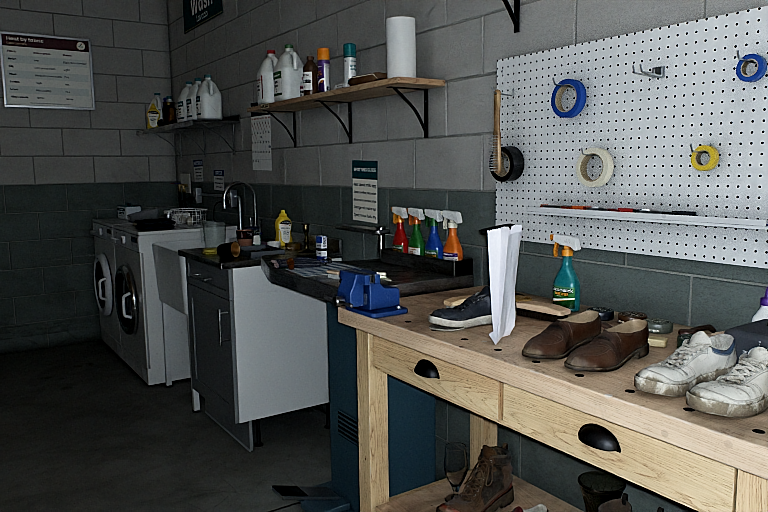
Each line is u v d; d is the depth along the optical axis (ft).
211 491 8.964
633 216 5.711
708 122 5.422
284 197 12.341
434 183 8.597
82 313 16.755
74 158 16.283
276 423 11.327
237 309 9.838
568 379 4.396
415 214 8.470
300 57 11.344
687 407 3.863
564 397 4.368
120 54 16.617
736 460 3.433
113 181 16.837
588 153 6.299
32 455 10.179
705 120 5.441
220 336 9.841
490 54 7.547
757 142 5.114
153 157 17.322
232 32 13.713
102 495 8.894
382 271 7.942
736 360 4.515
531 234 7.152
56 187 16.128
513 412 5.048
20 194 15.716
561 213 6.369
